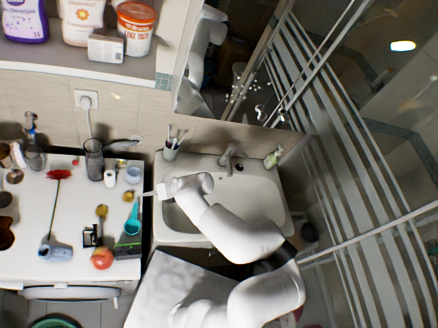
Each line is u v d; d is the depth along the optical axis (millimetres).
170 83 851
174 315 814
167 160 1134
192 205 680
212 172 1200
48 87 778
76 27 510
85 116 922
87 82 792
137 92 864
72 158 987
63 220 846
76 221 861
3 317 891
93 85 807
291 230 1171
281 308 417
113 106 902
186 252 1189
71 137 1010
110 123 977
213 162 1234
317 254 1084
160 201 1020
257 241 472
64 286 778
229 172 1120
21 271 706
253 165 1320
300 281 457
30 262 732
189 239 973
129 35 551
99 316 1360
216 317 514
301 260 1182
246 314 383
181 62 660
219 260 1503
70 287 880
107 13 612
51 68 499
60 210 860
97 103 864
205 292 932
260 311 391
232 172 1124
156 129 1047
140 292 853
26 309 1208
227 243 469
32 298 874
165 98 906
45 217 827
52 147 1046
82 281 798
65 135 994
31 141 988
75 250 808
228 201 1300
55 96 815
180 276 934
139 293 850
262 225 503
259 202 1352
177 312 797
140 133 1055
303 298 448
